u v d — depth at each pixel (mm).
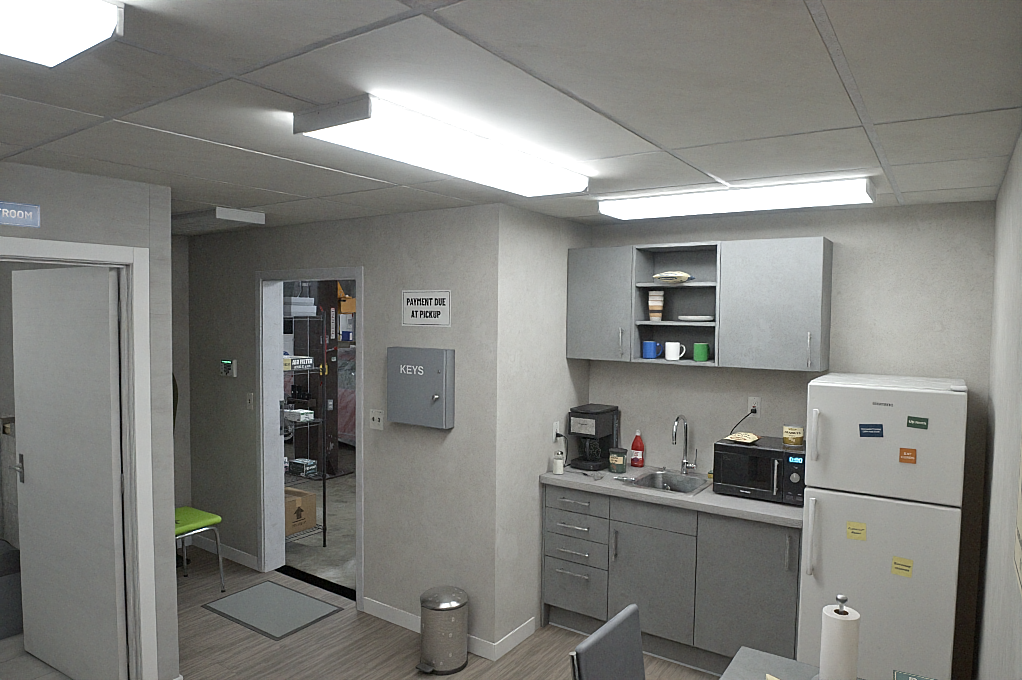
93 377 2935
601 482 3610
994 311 2844
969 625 3102
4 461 3964
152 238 2899
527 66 1477
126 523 2891
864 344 3334
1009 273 2158
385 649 3539
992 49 1309
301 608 3994
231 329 4686
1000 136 1943
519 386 3557
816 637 2885
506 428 3468
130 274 2826
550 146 2184
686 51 1368
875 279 3297
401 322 3747
